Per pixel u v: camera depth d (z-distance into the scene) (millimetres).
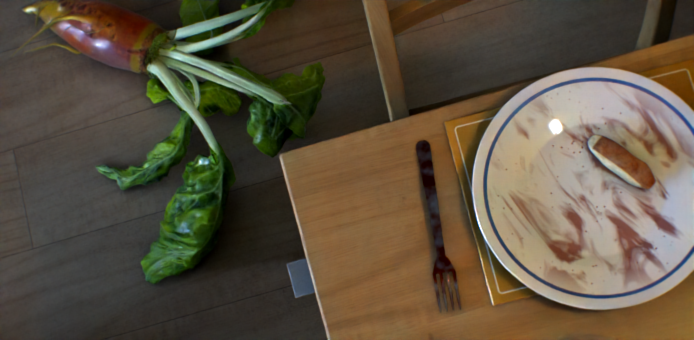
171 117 2247
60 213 2219
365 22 2259
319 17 2271
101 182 2227
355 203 1395
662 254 1327
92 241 2199
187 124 2172
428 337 1348
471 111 1411
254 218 2182
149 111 2254
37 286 2187
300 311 2130
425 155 1397
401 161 1403
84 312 2166
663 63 1404
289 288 2143
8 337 2168
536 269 1333
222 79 2162
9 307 2182
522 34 2225
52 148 2253
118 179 2203
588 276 1329
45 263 2197
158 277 2147
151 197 2210
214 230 2084
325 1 2278
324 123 2216
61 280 2186
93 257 2191
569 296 1318
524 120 1379
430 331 1349
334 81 2235
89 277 2182
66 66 2294
